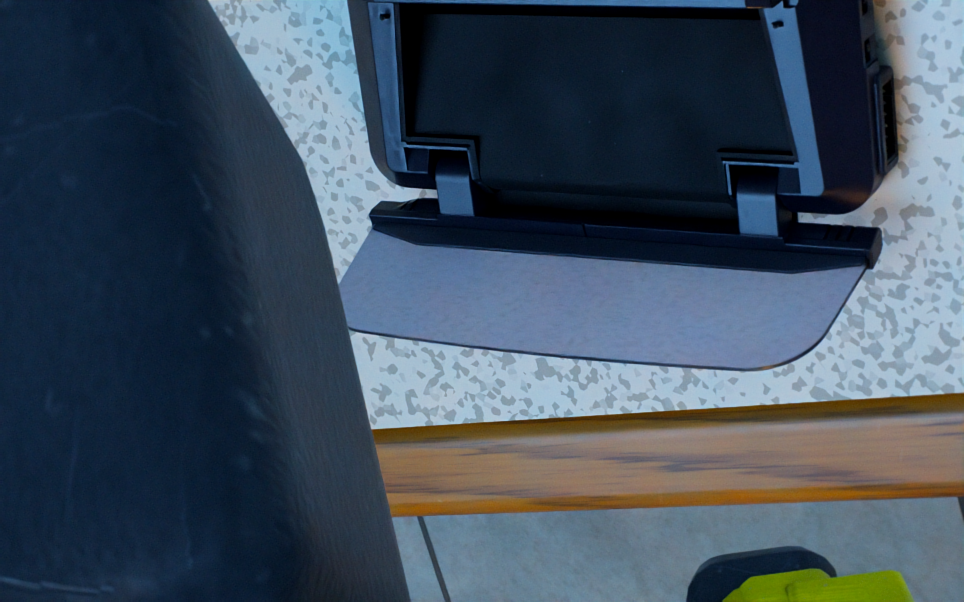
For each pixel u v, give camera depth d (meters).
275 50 0.567
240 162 0.072
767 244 0.500
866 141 0.484
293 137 0.575
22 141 0.068
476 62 0.524
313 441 0.071
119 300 0.066
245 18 0.568
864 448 0.529
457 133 0.530
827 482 0.537
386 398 0.594
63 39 0.069
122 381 0.065
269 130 0.080
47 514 0.064
